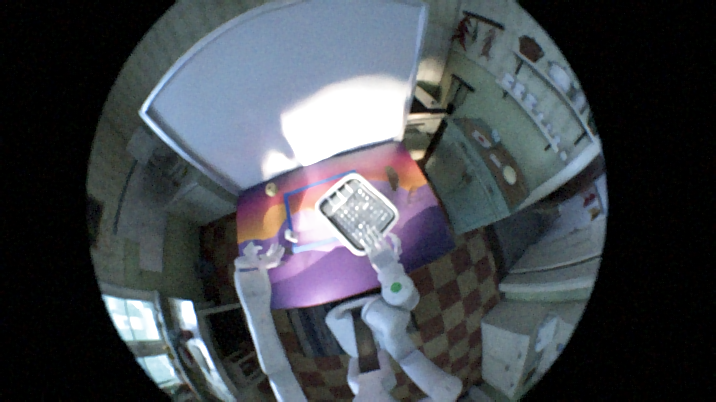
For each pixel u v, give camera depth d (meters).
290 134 0.696
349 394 0.741
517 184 0.663
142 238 0.463
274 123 0.599
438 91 1.379
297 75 0.431
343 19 0.253
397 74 0.522
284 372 0.245
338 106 0.637
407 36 0.329
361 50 0.391
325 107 0.621
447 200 1.385
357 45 0.367
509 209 0.622
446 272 1.263
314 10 0.198
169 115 0.241
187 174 1.007
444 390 0.108
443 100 1.384
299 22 0.230
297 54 0.349
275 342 0.279
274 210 0.852
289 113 0.584
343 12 0.224
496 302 0.963
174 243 0.998
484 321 0.842
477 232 1.369
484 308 0.984
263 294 0.317
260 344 0.250
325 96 0.566
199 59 0.165
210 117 0.398
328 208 0.788
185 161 0.998
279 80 0.422
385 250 0.438
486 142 0.841
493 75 0.545
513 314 0.556
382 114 0.753
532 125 0.413
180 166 1.078
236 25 0.139
